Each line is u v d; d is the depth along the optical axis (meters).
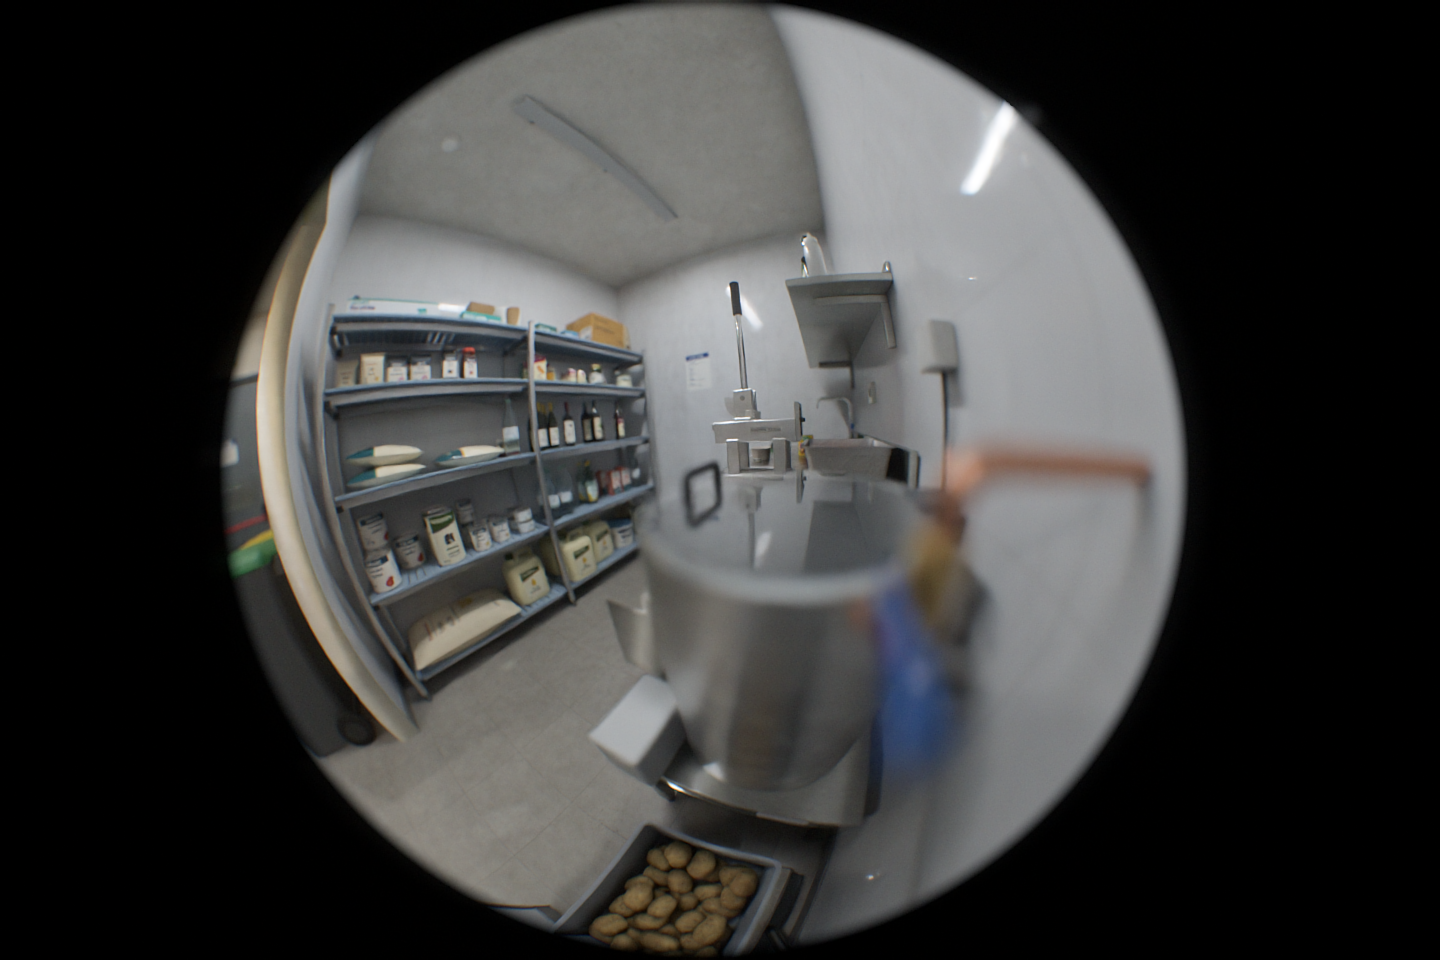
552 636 1.155
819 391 1.683
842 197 0.556
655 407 2.273
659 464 2.379
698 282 1.847
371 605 0.421
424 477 0.711
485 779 0.299
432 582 0.726
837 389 1.625
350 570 0.362
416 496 0.874
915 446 0.487
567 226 1.127
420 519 0.889
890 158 0.166
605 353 1.731
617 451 2.392
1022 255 0.065
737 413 0.831
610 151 0.606
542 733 0.580
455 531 0.862
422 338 0.732
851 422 1.348
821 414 1.712
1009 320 0.122
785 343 1.702
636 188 0.907
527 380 1.162
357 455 0.457
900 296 0.419
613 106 0.327
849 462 0.624
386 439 0.703
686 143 0.625
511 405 1.415
